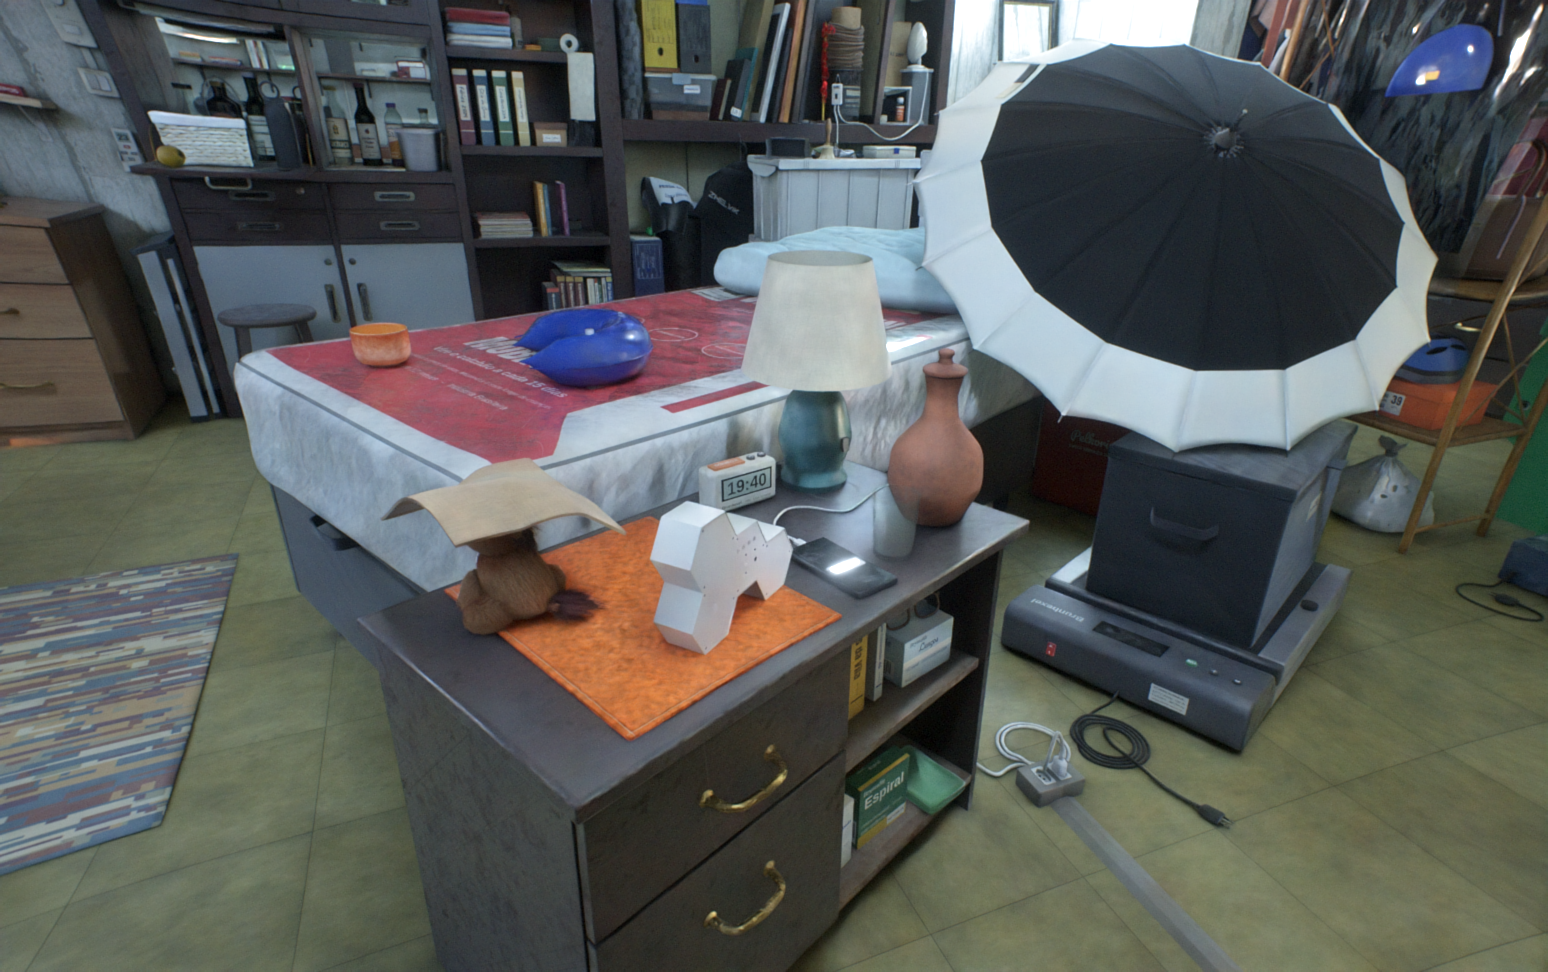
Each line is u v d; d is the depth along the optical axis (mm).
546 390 1558
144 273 3172
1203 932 1372
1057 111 2046
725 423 1466
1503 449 3422
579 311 1718
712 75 3709
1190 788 1663
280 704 1841
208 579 2305
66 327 3021
